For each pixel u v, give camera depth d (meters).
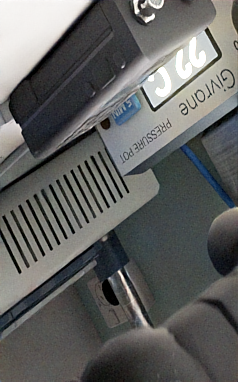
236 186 0.558
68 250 0.867
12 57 0.374
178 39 0.375
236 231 0.232
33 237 0.853
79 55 0.395
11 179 0.819
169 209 1.128
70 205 0.889
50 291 0.887
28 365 1.278
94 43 0.384
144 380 0.141
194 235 1.103
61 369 1.302
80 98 0.405
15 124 0.484
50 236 0.863
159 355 0.144
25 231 0.851
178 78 0.525
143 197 0.942
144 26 0.367
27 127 0.450
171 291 1.176
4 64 0.376
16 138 0.544
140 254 1.207
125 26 0.363
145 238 1.187
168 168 1.105
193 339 0.147
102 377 0.145
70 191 0.897
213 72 0.501
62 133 0.427
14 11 0.307
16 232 0.845
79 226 0.884
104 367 0.147
